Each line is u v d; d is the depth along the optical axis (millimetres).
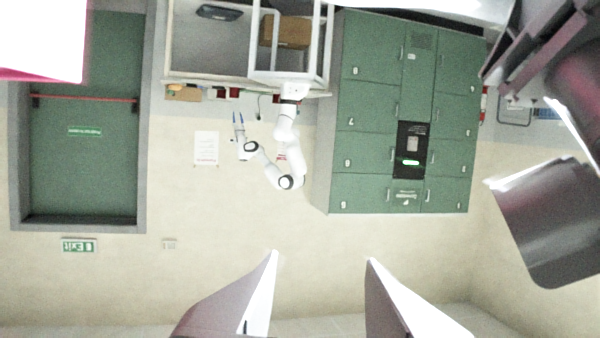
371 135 3284
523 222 208
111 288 3342
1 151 2927
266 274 158
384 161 3354
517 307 3808
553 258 211
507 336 3672
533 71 236
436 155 3499
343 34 3098
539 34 227
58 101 3182
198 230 3493
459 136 3545
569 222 197
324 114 3451
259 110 3466
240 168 3520
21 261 3087
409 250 4167
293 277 3824
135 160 3444
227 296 133
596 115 206
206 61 3300
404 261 4170
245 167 3532
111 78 3283
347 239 3929
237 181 3530
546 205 203
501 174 4148
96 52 3214
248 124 3483
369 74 3200
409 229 4126
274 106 3525
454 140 3534
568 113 227
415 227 4144
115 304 3371
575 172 201
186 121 3327
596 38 212
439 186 3558
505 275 4005
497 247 4149
